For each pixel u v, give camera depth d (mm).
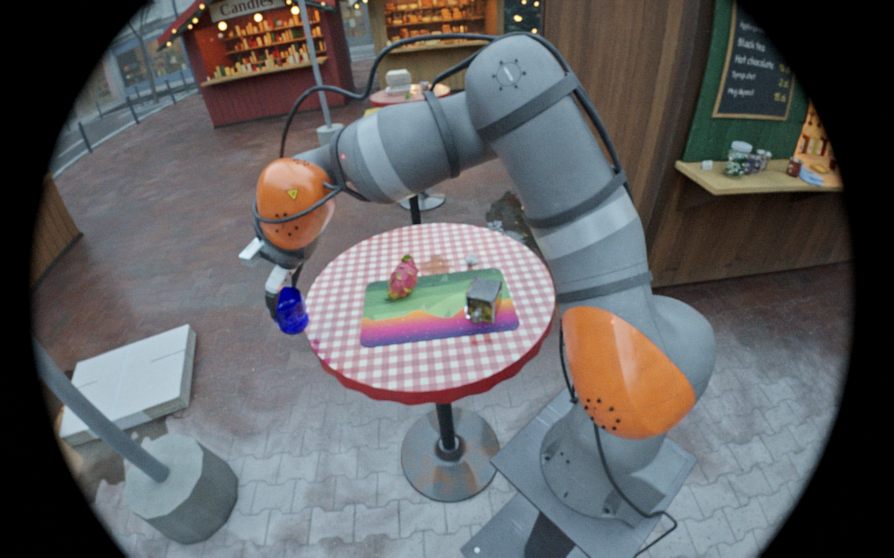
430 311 938
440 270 1071
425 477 1595
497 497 1526
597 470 608
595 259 439
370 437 1790
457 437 1695
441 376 780
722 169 1728
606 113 2386
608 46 2190
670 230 2139
